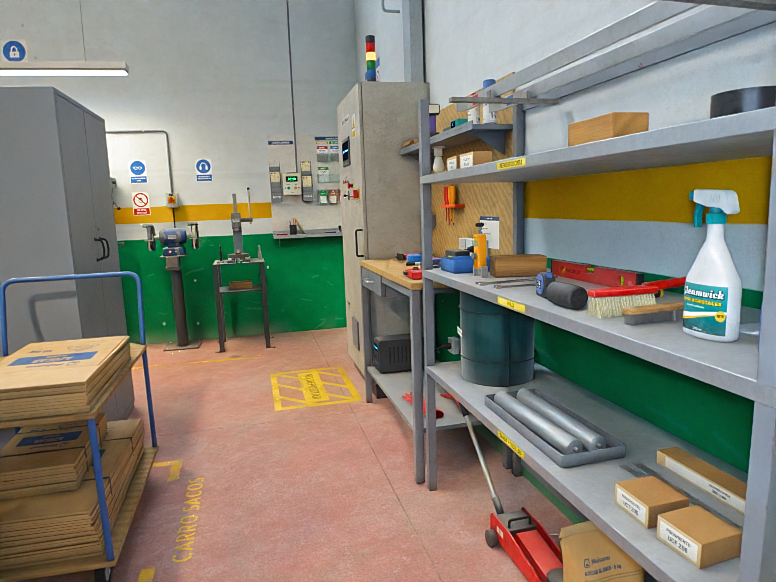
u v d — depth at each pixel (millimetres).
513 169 1394
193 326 5238
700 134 806
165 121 4917
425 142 2101
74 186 2556
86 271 2655
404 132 3268
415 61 3272
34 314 2452
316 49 5144
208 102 4982
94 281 2779
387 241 3340
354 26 5197
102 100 4767
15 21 4515
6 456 1865
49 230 2419
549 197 2056
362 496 2305
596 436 1387
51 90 2340
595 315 1209
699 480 1213
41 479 1783
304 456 2700
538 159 1268
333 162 5324
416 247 3390
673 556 986
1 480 1749
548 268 2083
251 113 5087
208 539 2029
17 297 2425
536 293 1500
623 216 1653
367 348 3355
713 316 946
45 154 2371
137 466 2326
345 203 3849
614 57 1443
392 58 4005
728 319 932
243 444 2863
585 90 1787
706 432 1393
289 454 2728
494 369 1946
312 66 5158
